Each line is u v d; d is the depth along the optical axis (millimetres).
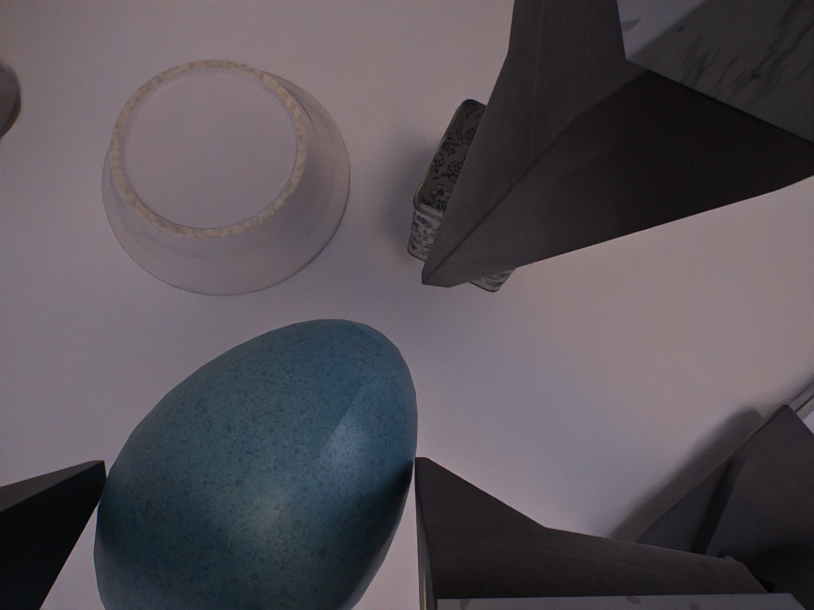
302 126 389
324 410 107
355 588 111
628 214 78
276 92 394
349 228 430
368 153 443
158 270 406
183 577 96
